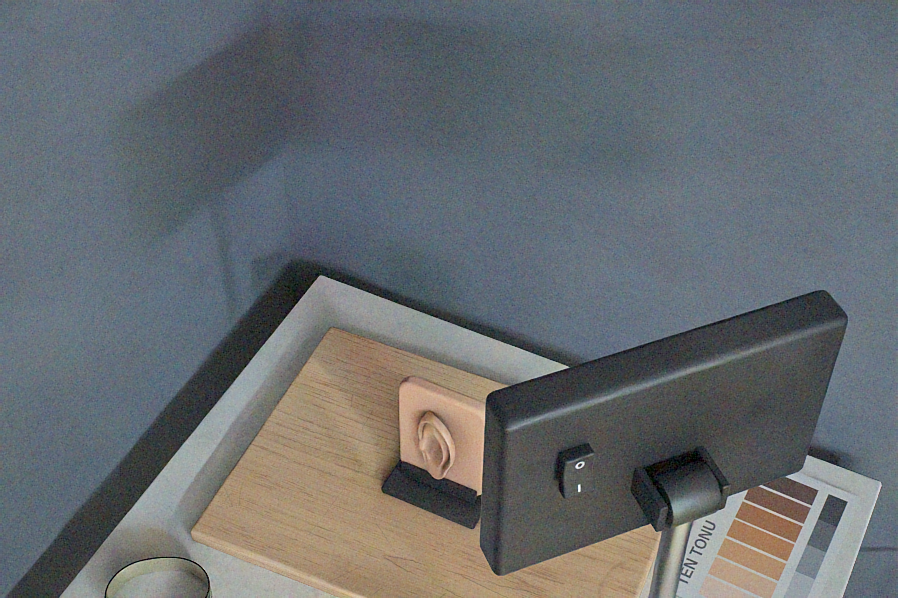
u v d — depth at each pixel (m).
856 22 0.756
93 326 0.884
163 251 0.932
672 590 0.599
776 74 0.801
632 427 0.537
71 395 0.887
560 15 0.843
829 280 0.882
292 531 0.896
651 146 0.877
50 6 0.741
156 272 0.933
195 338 1.015
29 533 0.896
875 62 0.767
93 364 0.899
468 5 0.870
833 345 0.554
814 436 0.979
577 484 0.536
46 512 0.906
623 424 0.534
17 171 0.762
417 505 0.908
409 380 0.864
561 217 0.953
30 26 0.731
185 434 1.051
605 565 0.881
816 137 0.816
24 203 0.777
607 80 0.859
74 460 0.917
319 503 0.912
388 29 0.914
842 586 0.886
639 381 0.522
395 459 0.938
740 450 0.582
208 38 0.895
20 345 0.818
